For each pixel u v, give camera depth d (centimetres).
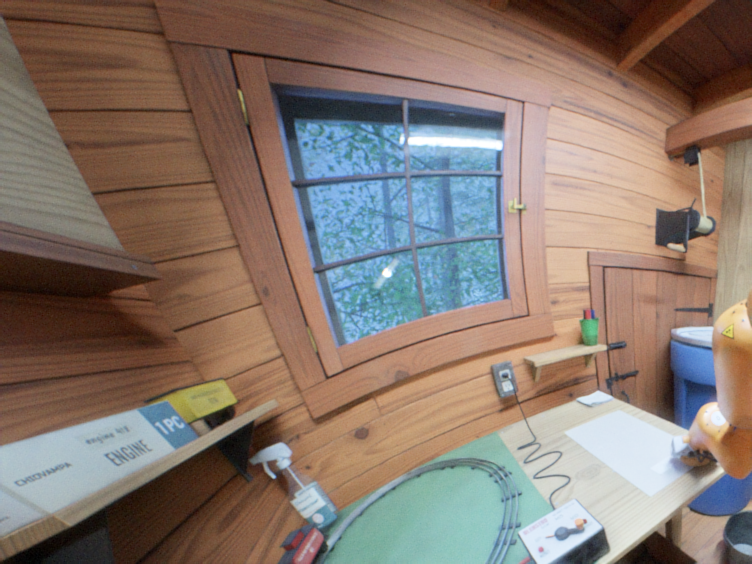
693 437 51.5
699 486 61.1
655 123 54.7
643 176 68.9
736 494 140.0
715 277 129.7
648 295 103.2
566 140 41.8
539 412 90.3
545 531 37.9
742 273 121.3
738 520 124.9
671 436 79.4
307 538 19.6
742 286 125.4
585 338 83.9
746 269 118.8
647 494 57.7
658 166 69.8
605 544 42.1
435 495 48.9
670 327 123.1
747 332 21.7
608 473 62.8
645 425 84.4
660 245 94.4
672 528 99.5
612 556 43.5
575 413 90.3
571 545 36.4
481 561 37.7
